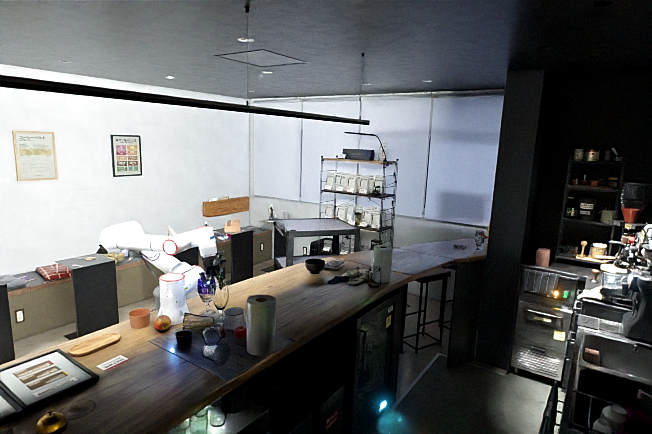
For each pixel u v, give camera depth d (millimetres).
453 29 2060
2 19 2165
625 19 1810
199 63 3270
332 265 2839
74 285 3456
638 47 2289
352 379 2330
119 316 4169
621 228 3262
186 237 1964
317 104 5393
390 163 4702
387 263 2594
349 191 4870
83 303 3537
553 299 3102
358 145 5353
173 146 5189
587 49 2375
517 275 3260
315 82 4116
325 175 5472
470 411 2869
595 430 1447
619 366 2164
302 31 2197
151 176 4993
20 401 1324
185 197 5440
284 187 5904
